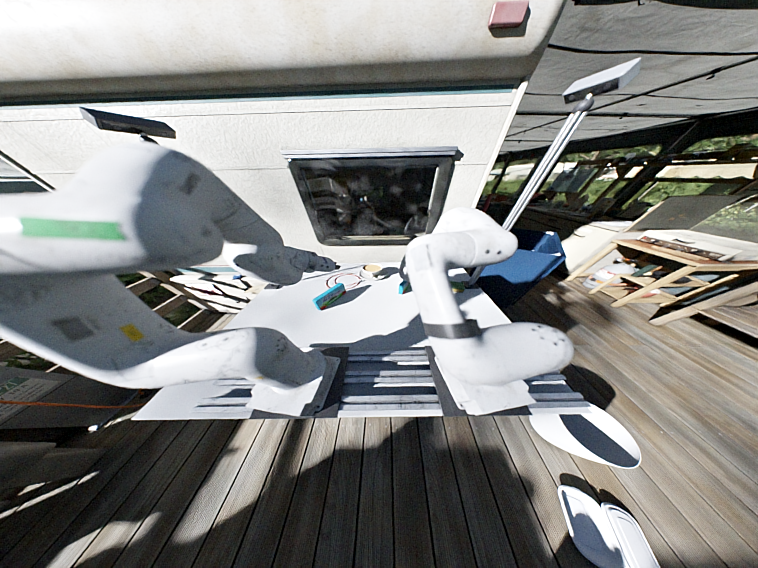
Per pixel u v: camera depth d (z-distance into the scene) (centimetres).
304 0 41.3
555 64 83.3
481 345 18.2
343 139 66.4
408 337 51.1
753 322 113.5
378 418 93.4
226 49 47.2
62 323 14.2
